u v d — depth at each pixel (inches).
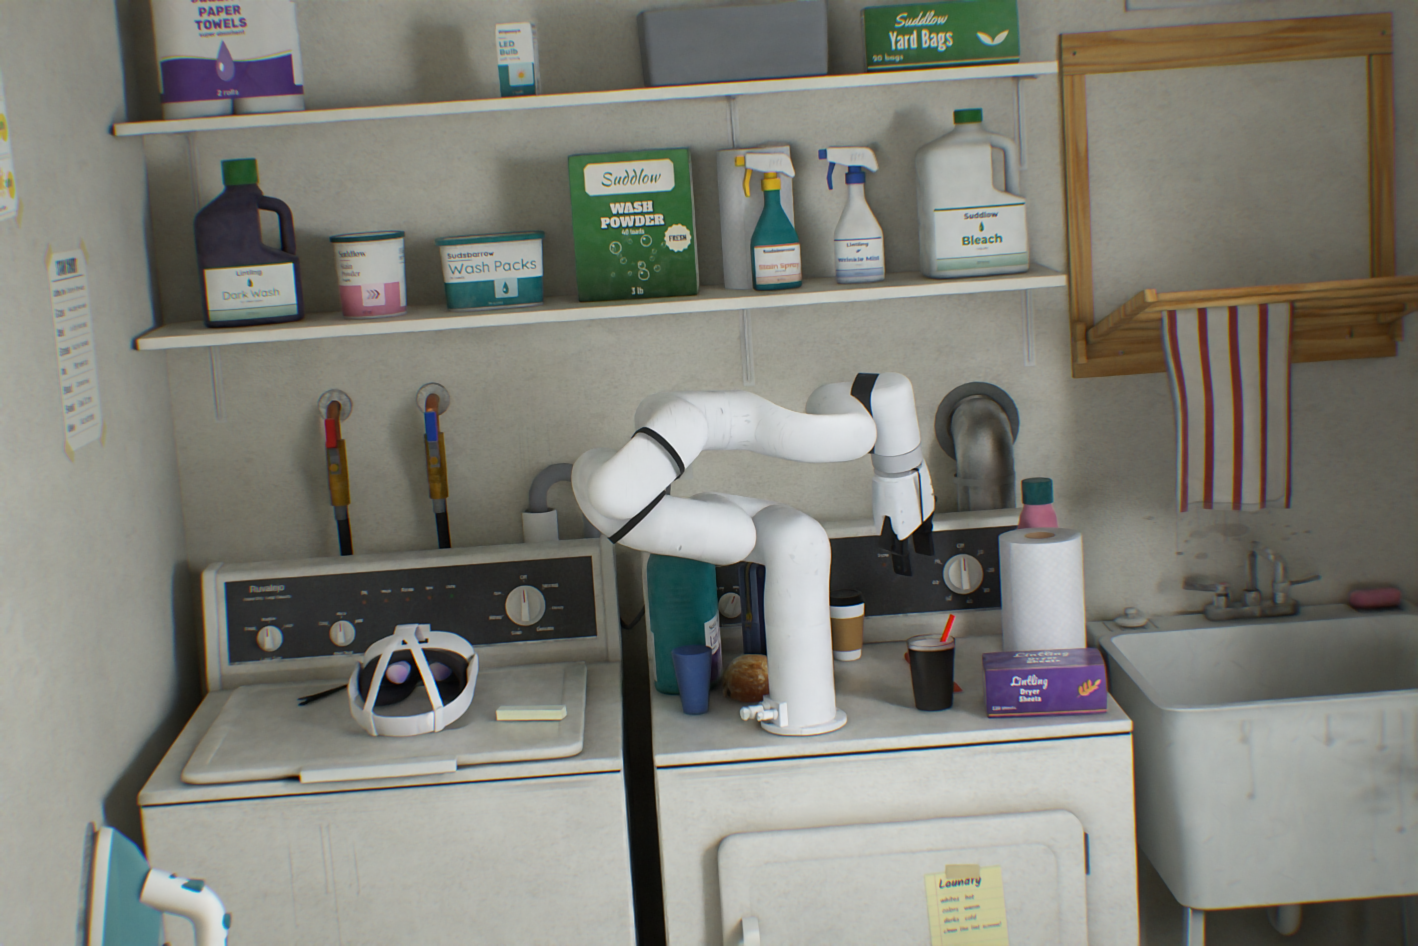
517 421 153.83
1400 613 152.53
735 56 140.91
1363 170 152.94
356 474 154.06
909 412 126.68
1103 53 150.35
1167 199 152.81
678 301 142.26
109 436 134.39
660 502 124.29
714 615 138.48
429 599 146.66
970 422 151.70
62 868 117.42
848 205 145.81
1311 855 136.37
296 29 143.38
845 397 125.88
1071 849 125.95
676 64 140.76
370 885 126.13
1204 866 136.32
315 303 152.03
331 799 125.23
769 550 126.09
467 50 149.60
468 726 130.92
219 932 89.23
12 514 112.81
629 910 126.91
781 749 125.55
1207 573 157.23
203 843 125.40
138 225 146.38
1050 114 151.60
